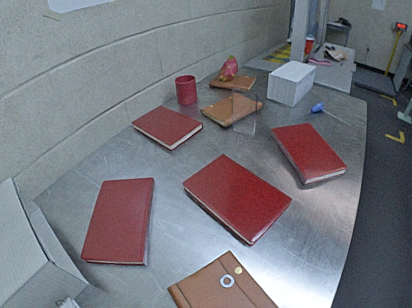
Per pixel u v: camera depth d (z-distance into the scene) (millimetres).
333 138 618
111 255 359
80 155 612
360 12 2713
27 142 447
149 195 469
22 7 312
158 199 488
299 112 736
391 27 2530
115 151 629
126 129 715
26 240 263
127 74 655
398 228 1097
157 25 666
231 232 417
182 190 505
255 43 1349
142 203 451
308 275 333
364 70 3076
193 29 822
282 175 521
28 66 384
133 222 415
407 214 1158
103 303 307
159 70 768
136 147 636
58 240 400
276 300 307
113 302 310
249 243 390
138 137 674
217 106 754
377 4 2455
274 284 329
